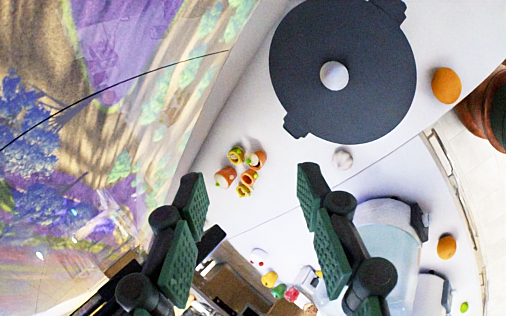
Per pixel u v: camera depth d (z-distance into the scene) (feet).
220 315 12.404
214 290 12.172
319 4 0.842
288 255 3.022
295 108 1.280
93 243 2.282
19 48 0.310
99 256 3.063
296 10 0.931
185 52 1.046
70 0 0.349
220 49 1.279
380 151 1.463
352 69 0.926
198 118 1.987
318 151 1.840
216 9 0.903
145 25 0.686
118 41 0.649
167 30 0.805
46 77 0.483
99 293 1.392
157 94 1.177
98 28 0.525
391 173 1.478
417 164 1.289
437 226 1.338
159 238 0.278
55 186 0.935
